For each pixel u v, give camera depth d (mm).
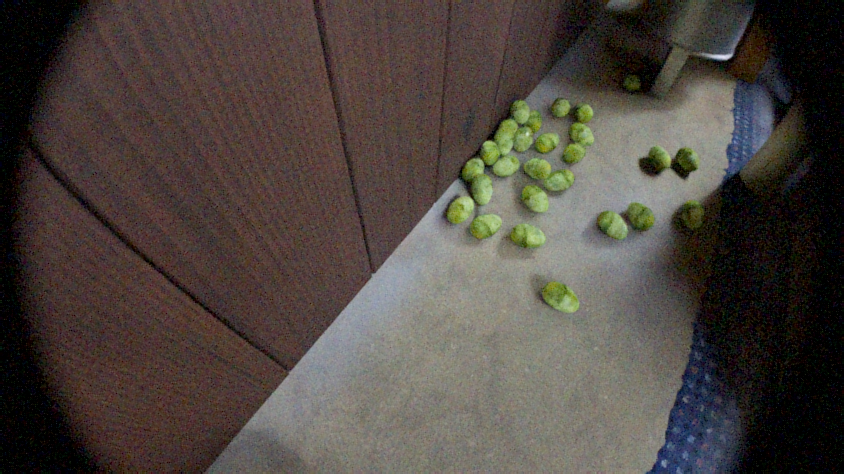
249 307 337
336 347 511
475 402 471
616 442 438
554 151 740
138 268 213
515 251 603
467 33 430
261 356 399
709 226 635
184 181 215
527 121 748
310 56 250
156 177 197
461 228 629
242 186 258
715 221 640
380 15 288
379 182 434
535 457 431
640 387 477
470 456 433
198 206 233
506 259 594
